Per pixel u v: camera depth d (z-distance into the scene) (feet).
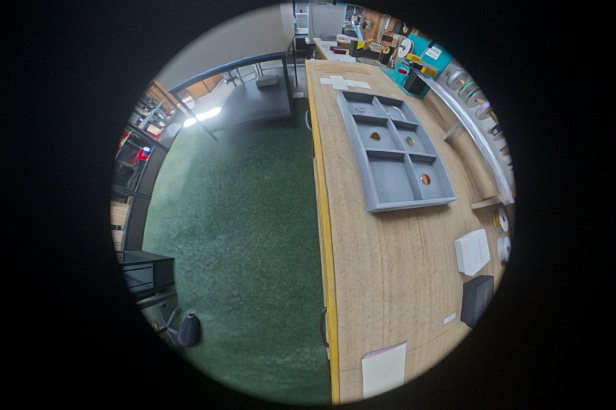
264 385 1.779
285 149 4.148
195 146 4.418
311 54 7.924
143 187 3.205
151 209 3.499
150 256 2.418
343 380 0.293
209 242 3.204
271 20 1.050
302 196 3.656
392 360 0.307
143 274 1.950
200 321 2.386
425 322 0.368
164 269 2.454
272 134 4.355
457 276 0.425
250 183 3.766
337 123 0.703
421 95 0.889
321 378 1.946
